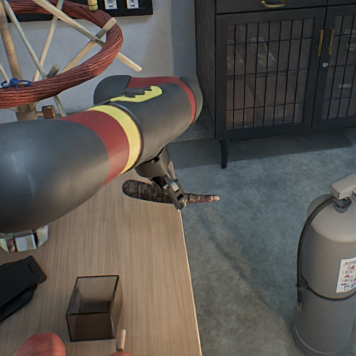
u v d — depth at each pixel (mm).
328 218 1551
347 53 2388
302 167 2667
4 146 469
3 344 971
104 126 564
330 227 1531
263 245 2233
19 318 1011
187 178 2575
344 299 1657
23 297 1036
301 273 1719
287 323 1940
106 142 550
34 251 1138
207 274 2105
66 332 987
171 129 707
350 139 2880
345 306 1684
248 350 1854
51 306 1030
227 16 2143
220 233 2282
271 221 2348
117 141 569
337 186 1513
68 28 2755
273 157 2728
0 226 473
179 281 1075
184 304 1033
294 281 2089
